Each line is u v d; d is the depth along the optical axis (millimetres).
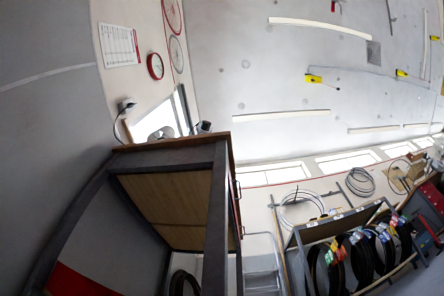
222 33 2020
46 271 124
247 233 1775
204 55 2189
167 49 1356
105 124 589
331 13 1670
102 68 535
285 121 2673
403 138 2716
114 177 572
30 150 203
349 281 895
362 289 510
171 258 895
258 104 2550
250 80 2371
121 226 590
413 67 1737
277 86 2399
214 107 2585
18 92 143
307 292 950
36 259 125
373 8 1366
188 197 610
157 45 1125
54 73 271
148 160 545
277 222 1829
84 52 395
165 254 924
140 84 910
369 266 585
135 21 733
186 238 825
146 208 671
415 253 449
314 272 1109
